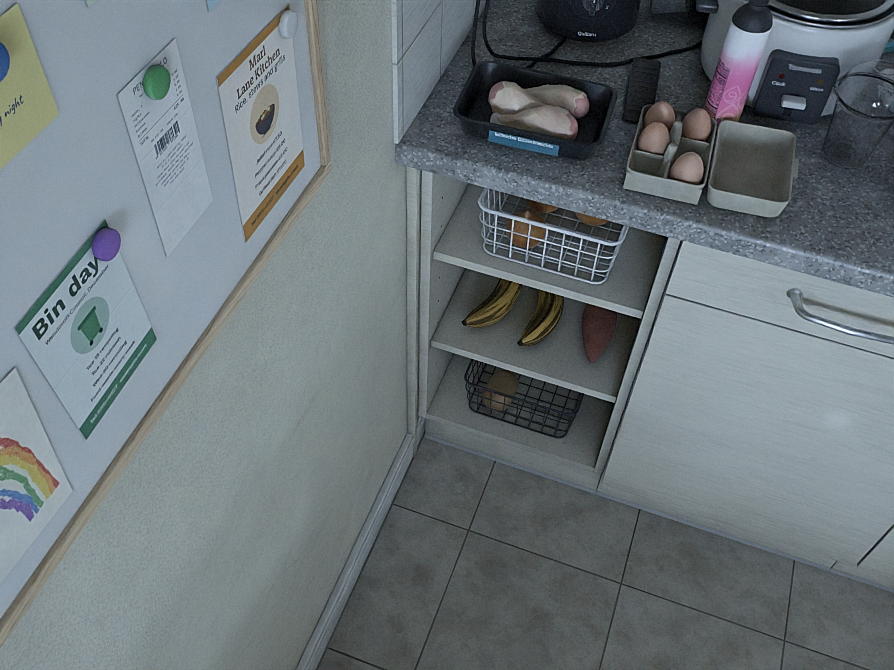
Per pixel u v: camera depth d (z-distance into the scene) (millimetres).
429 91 1307
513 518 1882
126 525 820
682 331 1370
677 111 1252
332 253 1134
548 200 1218
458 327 1692
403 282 1511
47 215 575
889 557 1615
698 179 1161
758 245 1150
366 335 1391
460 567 1808
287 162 899
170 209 713
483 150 1237
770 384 1389
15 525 638
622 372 1638
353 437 1495
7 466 609
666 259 1300
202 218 769
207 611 1082
